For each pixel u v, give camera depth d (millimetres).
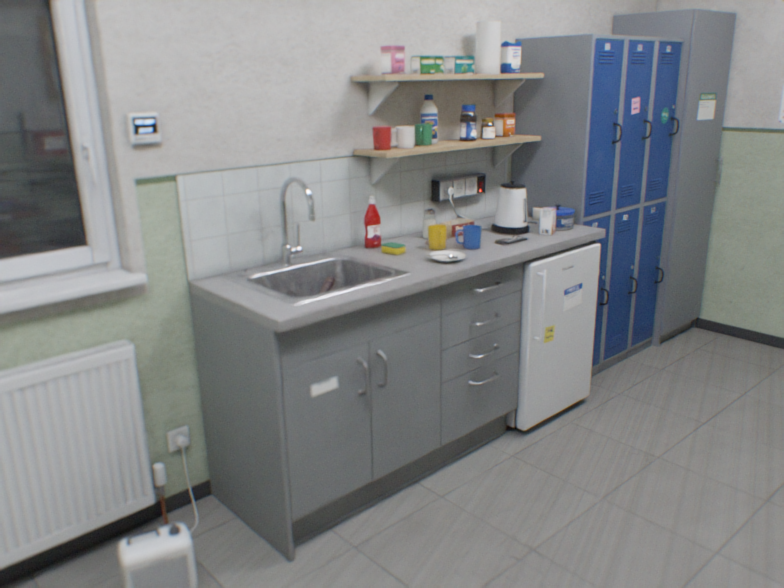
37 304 2151
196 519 2637
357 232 3037
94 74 2264
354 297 2319
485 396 2983
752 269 4226
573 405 3517
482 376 2938
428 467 2923
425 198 3279
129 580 2122
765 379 3777
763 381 3753
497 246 2988
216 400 2575
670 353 4152
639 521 2592
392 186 3120
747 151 4103
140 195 2355
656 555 2407
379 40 2906
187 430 2659
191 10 2340
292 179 2561
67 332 2285
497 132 3391
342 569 2365
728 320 4403
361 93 2900
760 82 3971
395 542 2498
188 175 2449
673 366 3966
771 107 3956
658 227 3990
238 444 2513
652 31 3865
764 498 2719
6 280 2214
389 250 2885
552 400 3290
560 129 3396
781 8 3813
